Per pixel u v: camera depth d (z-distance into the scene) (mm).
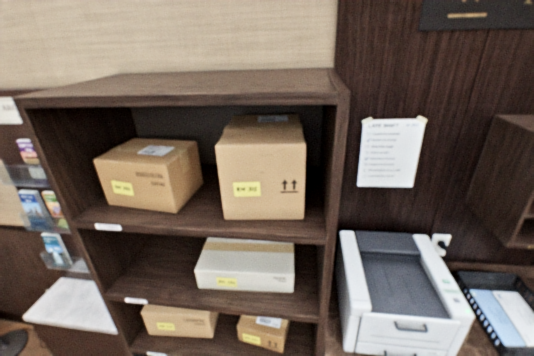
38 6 1004
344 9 856
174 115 1110
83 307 1490
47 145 758
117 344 1441
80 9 988
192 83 741
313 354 1101
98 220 844
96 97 644
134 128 1154
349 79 947
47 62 1099
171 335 1196
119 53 1041
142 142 968
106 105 650
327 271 787
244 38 955
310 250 1164
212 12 932
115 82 835
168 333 1191
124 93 651
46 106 675
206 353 1123
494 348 953
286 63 972
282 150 710
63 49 1065
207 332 1166
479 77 885
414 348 902
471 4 795
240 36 954
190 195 937
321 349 959
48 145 761
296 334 1179
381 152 1047
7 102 1163
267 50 962
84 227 852
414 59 890
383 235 1144
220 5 919
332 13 882
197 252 1181
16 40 1076
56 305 1507
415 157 1037
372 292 933
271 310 917
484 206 967
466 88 905
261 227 783
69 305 1504
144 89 689
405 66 903
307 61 959
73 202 851
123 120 1081
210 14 935
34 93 719
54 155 781
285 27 921
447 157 1019
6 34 1070
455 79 898
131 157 848
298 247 1184
